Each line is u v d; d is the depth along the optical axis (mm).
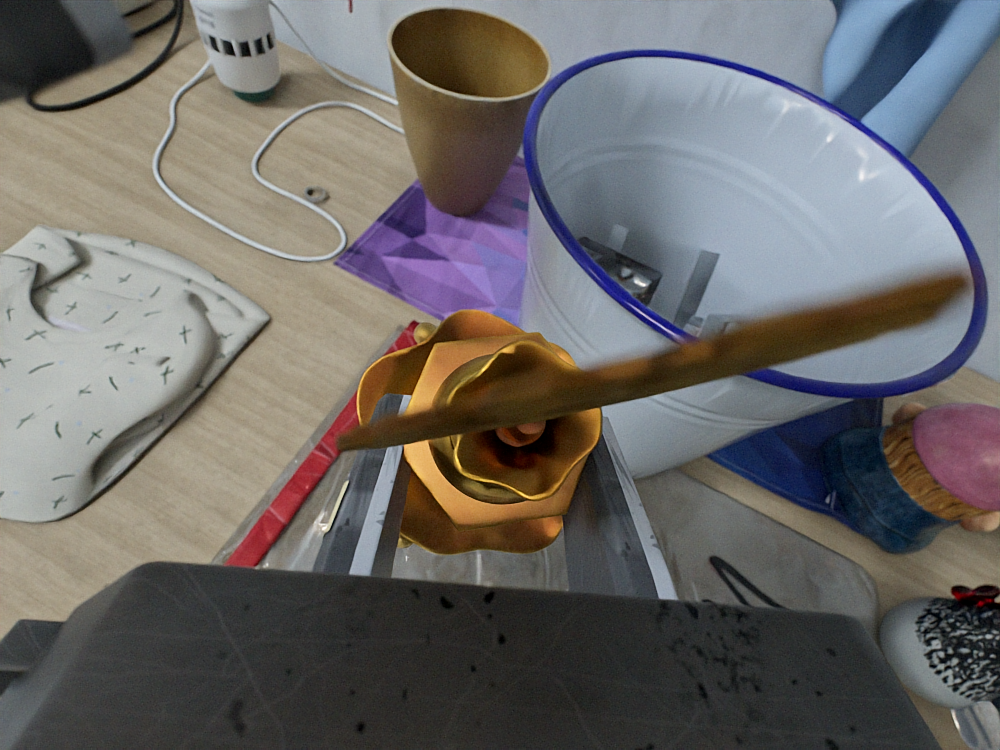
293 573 61
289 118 601
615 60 345
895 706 58
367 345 473
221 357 435
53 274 440
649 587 80
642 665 57
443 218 568
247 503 387
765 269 441
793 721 55
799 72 474
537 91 442
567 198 410
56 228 477
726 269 468
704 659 59
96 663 50
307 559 375
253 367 442
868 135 358
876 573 448
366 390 158
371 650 55
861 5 387
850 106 460
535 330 356
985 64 418
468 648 56
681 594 410
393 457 99
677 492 454
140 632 53
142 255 476
